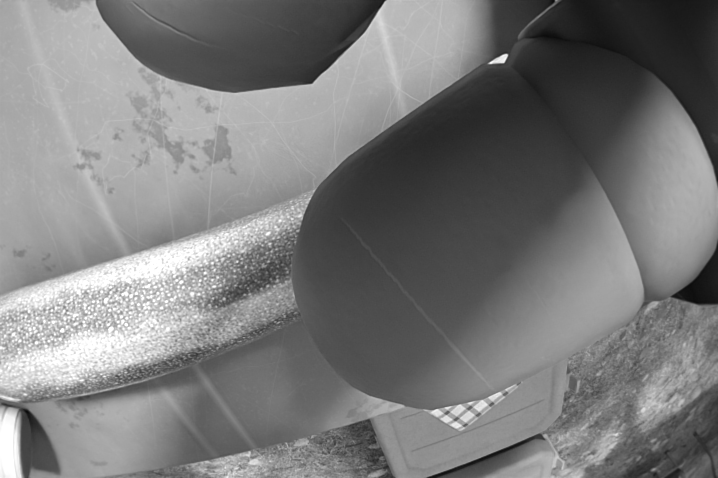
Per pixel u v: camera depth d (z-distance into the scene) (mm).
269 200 139
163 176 129
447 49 124
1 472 132
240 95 121
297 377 176
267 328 122
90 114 114
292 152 133
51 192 122
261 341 165
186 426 181
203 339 115
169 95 117
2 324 105
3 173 115
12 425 142
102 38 104
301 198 120
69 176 122
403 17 118
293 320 125
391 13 117
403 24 119
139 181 128
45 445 177
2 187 117
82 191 125
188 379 168
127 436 180
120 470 192
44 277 136
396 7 116
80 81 108
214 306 112
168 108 119
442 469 903
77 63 106
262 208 140
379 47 121
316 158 135
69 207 126
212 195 135
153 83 114
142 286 112
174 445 187
